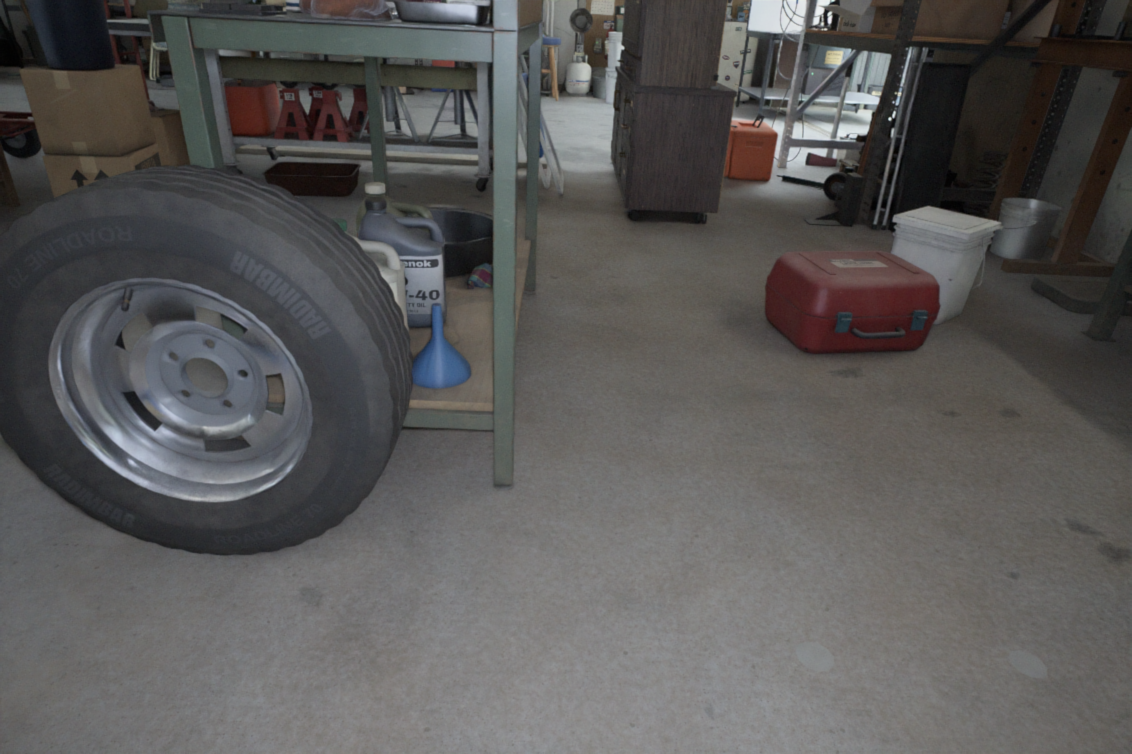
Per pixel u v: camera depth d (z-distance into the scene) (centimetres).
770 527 141.4
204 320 218.4
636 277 272.7
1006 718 104.4
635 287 262.6
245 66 359.5
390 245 161.4
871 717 103.5
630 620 118.0
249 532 121.2
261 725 98.0
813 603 123.4
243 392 119.6
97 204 95.8
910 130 336.5
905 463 164.5
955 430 179.2
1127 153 307.8
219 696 101.7
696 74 319.8
